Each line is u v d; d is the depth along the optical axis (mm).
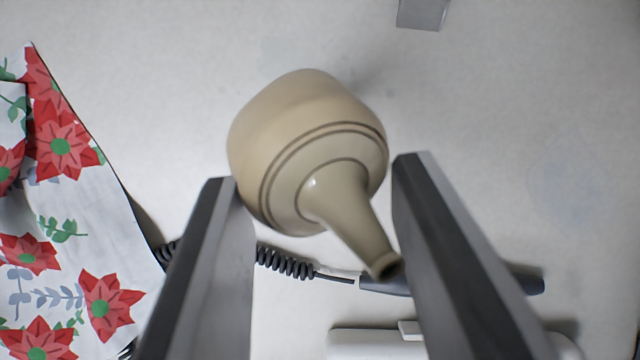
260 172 78
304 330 247
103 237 223
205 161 232
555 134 233
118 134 229
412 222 75
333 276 234
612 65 228
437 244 64
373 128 83
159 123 229
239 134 89
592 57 227
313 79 90
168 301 59
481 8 223
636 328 251
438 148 233
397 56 226
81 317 241
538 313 248
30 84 223
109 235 224
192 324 54
